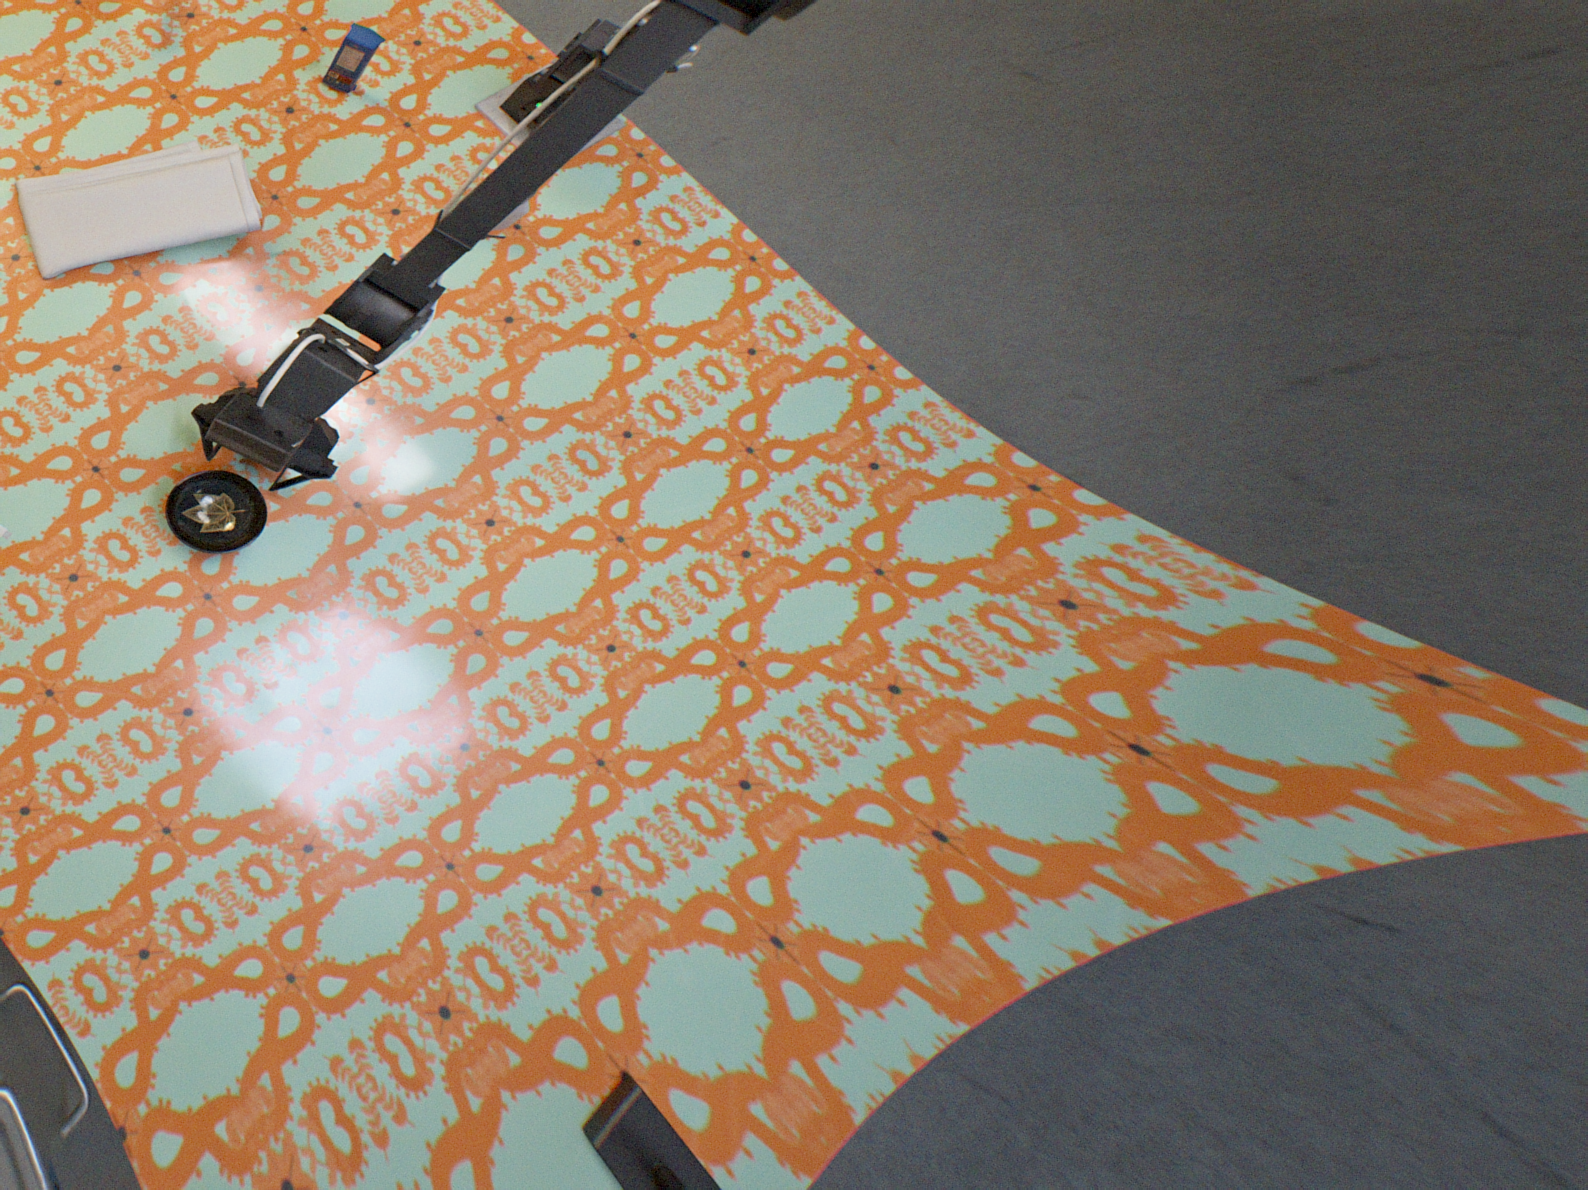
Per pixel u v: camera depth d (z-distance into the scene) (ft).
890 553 3.026
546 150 2.082
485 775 2.833
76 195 3.201
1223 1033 4.899
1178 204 5.965
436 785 2.825
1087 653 2.961
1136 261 5.868
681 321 3.242
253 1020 2.652
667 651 2.937
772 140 6.101
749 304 3.261
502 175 2.166
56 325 3.223
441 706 2.890
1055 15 6.332
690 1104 2.651
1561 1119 4.928
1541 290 5.807
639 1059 2.662
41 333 3.214
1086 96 6.173
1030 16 6.336
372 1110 2.616
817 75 6.240
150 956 2.690
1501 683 2.989
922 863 2.799
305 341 2.398
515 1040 2.658
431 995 2.674
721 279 3.286
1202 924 4.983
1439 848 2.885
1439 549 5.450
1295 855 2.861
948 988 2.738
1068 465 5.522
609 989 2.692
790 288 3.279
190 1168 2.586
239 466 3.092
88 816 2.797
